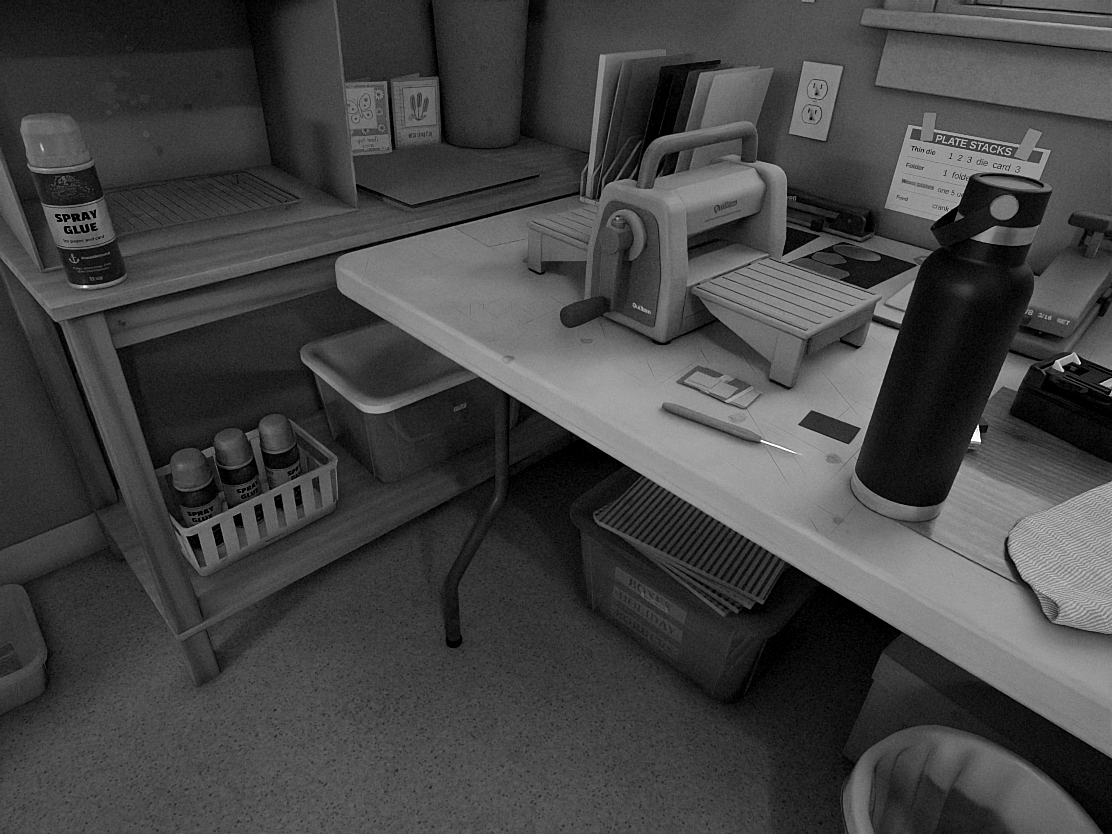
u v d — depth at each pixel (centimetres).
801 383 78.0
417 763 118.2
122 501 148.2
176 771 115.6
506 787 115.4
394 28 154.1
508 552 159.6
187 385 155.2
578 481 181.5
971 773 91.9
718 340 85.8
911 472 56.9
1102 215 78.9
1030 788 87.5
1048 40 93.4
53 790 112.4
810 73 120.0
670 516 128.8
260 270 103.0
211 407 161.2
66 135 82.9
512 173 138.3
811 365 81.5
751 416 72.1
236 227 111.0
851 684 133.9
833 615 147.7
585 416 73.2
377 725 123.6
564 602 148.1
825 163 124.1
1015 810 89.1
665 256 78.0
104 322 92.6
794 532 59.0
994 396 76.9
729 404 73.9
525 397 79.5
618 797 114.6
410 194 124.8
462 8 143.6
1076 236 94.9
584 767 118.6
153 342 146.4
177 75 124.5
